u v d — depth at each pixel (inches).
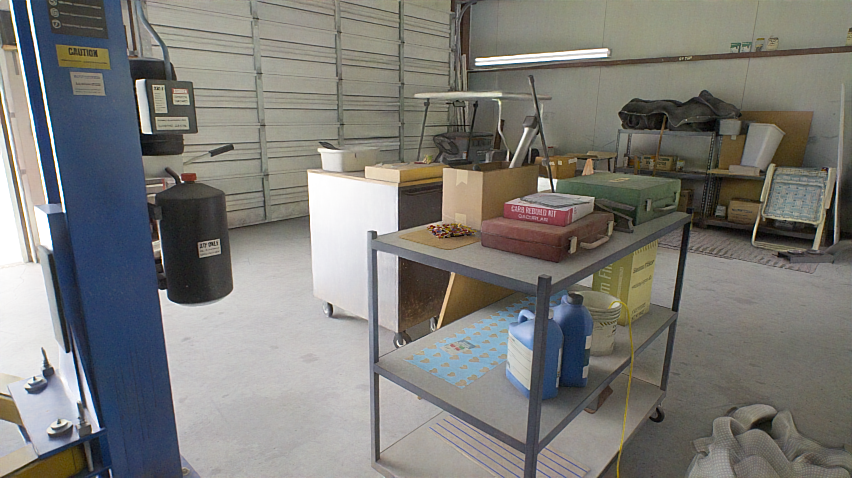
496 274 48.99
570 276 48.85
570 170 215.14
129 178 57.33
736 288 159.83
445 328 77.14
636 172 254.69
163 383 64.55
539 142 328.99
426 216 109.79
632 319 80.35
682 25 259.90
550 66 305.88
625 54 282.31
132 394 61.84
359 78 272.38
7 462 51.17
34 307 136.92
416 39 299.75
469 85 360.21
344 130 270.99
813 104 228.96
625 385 90.38
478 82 354.46
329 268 123.70
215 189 62.61
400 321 109.47
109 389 59.72
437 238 62.21
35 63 56.73
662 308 86.36
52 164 59.57
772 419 87.89
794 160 234.47
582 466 69.17
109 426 60.46
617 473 72.96
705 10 251.52
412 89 304.54
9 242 202.24
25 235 174.53
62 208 56.29
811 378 105.24
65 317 56.39
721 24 247.91
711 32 251.50
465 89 340.50
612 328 68.21
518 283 47.34
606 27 286.42
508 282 48.14
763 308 143.41
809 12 224.36
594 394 60.34
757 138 220.23
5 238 208.30
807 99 230.18
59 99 51.15
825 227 225.52
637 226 71.04
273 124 236.48
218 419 88.52
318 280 128.14
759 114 242.95
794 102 233.67
